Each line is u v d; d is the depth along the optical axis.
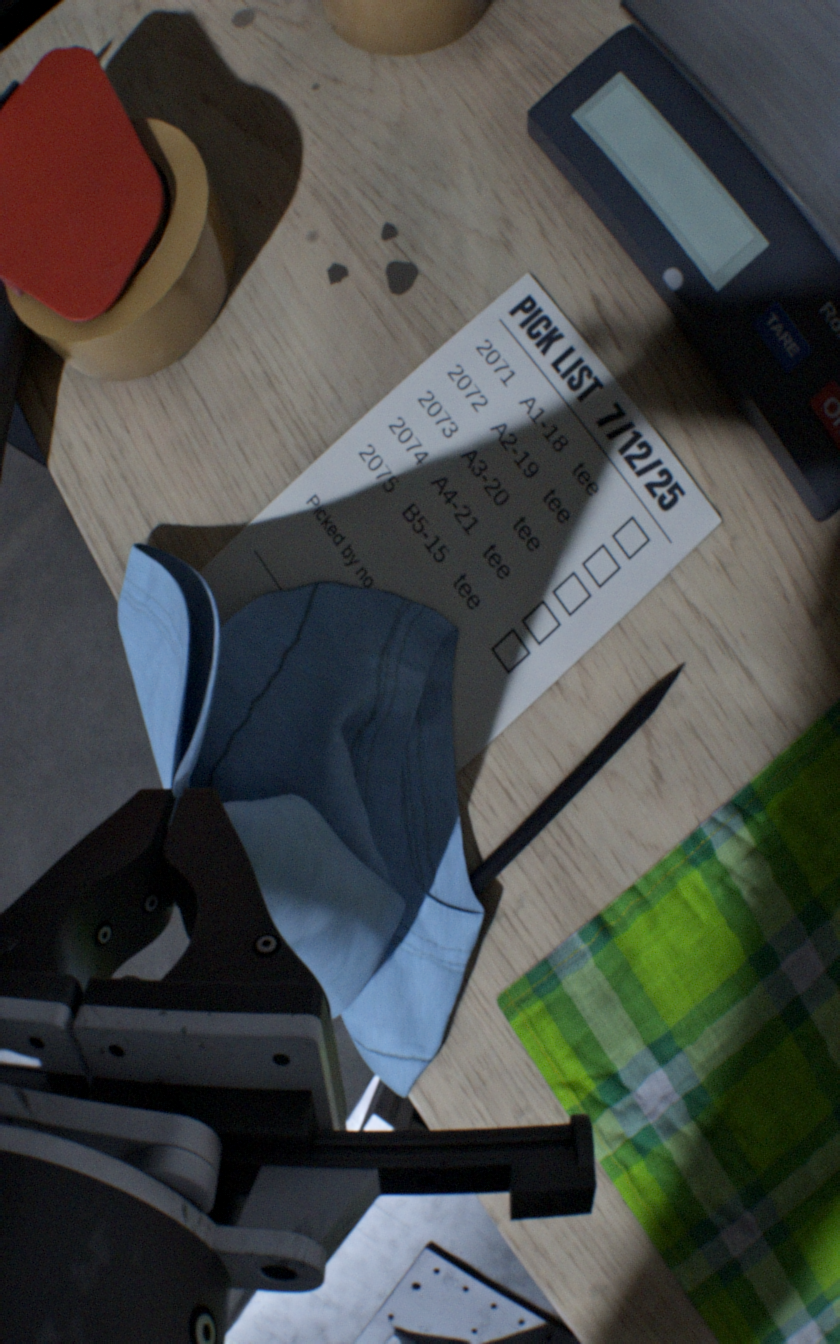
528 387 0.397
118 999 0.139
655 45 0.354
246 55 0.431
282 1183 0.131
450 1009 0.375
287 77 0.426
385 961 0.382
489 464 0.396
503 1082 0.377
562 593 0.388
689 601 0.383
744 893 0.370
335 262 0.414
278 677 0.394
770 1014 0.365
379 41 0.411
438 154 0.413
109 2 0.448
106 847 0.187
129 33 0.443
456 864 0.379
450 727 0.388
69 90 0.379
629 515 0.388
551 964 0.378
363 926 0.336
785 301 0.353
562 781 0.381
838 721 0.371
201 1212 0.120
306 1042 0.133
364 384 0.407
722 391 0.388
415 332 0.407
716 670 0.380
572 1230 0.367
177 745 0.262
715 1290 0.355
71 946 0.170
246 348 0.415
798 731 0.374
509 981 0.380
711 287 0.365
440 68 0.417
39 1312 0.091
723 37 0.345
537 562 0.391
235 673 0.392
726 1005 0.367
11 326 0.394
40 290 0.370
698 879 0.373
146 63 0.439
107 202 0.369
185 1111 0.136
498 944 0.382
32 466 1.400
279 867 0.266
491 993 0.381
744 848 0.372
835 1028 0.360
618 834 0.380
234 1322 0.797
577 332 0.396
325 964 0.331
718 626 0.381
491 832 0.386
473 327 0.402
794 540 0.380
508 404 0.397
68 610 1.372
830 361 0.349
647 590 0.384
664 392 0.391
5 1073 0.141
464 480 0.397
